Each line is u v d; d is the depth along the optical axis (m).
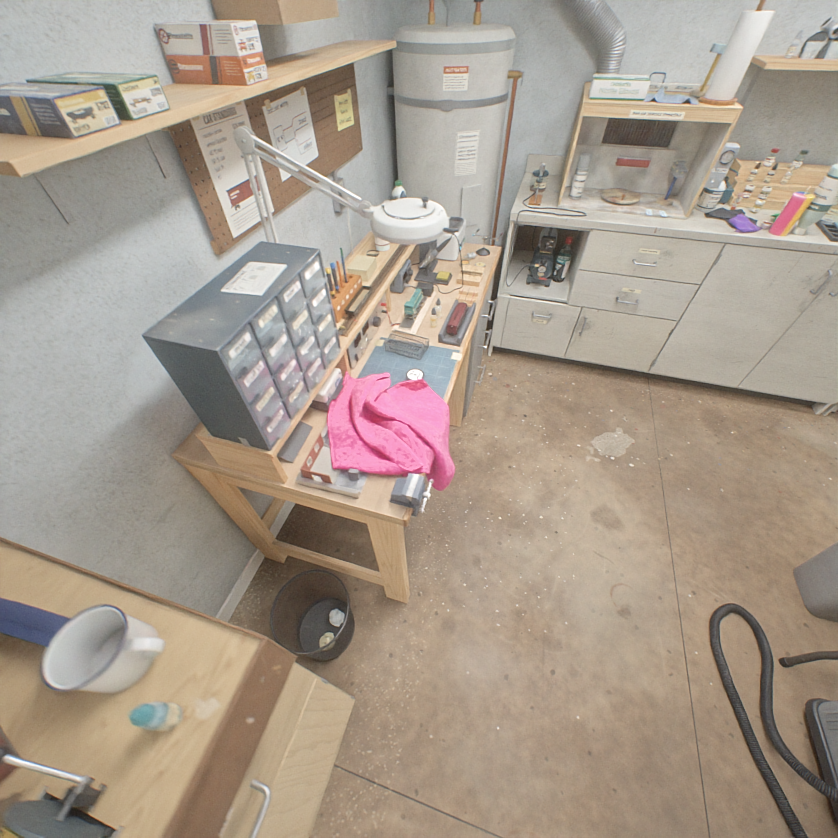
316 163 1.376
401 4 1.787
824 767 1.134
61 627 0.449
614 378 2.341
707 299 1.837
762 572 1.568
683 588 1.532
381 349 1.329
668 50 1.692
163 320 0.713
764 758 1.174
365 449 1.033
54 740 0.443
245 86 0.797
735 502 1.778
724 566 1.586
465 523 1.730
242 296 0.764
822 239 1.572
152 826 0.397
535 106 1.965
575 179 1.807
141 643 0.445
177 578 1.179
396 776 1.182
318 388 1.027
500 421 2.127
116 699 0.468
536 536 1.684
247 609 1.505
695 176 1.697
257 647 0.494
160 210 0.874
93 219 0.747
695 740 1.227
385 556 1.164
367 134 1.740
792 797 1.139
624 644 1.406
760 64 1.526
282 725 0.663
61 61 0.649
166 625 0.522
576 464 1.931
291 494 1.044
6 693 0.474
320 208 1.501
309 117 1.281
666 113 1.484
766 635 1.419
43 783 0.419
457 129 1.666
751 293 1.762
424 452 1.017
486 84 1.577
